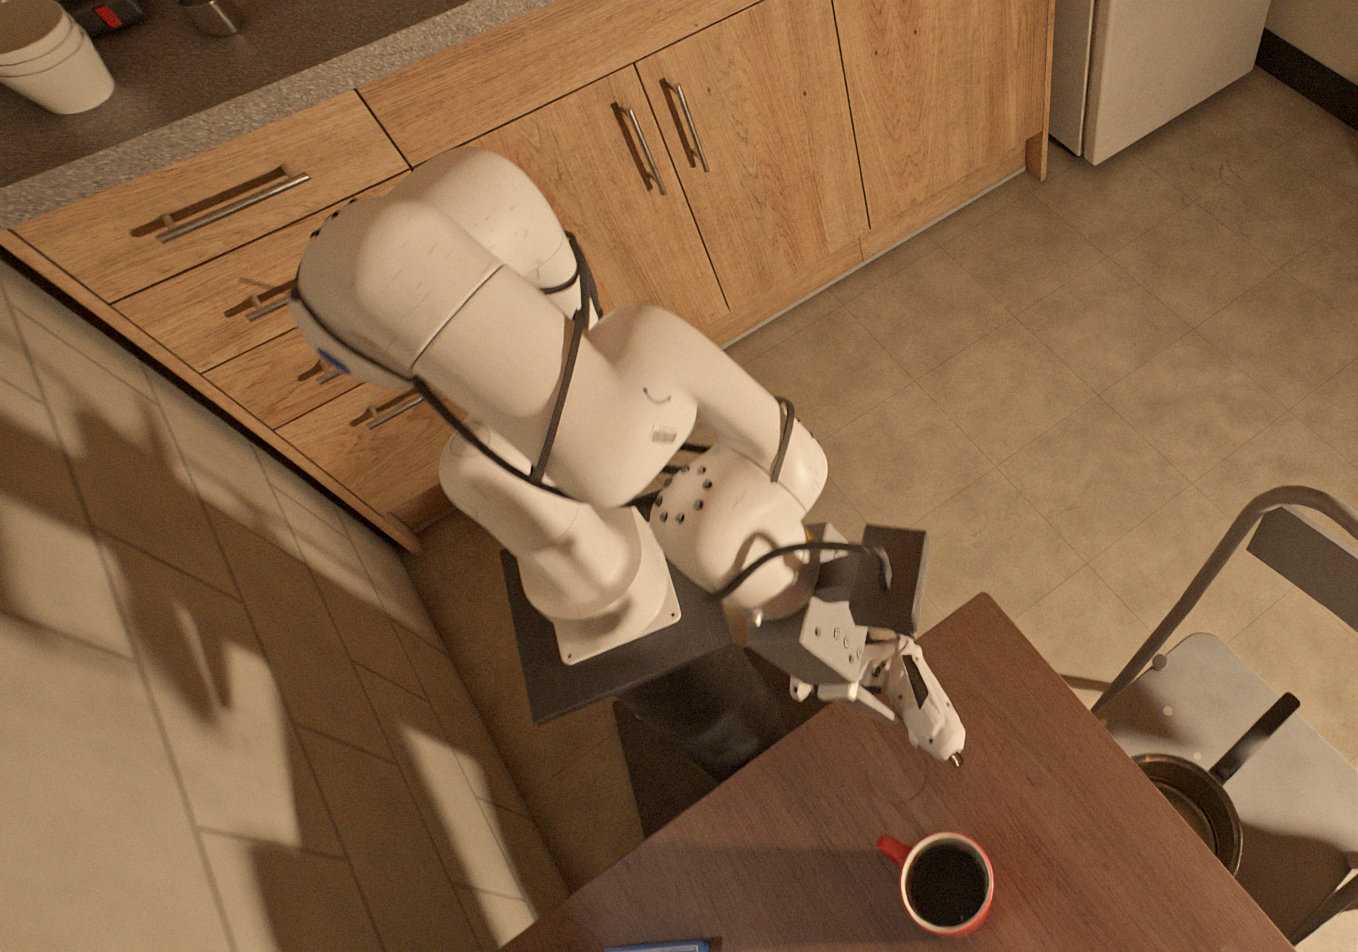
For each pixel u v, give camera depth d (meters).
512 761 1.654
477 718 1.669
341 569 1.517
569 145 1.458
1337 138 2.330
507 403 0.475
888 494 1.886
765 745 1.303
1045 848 0.818
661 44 1.438
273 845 0.882
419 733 1.376
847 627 0.667
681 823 0.843
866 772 0.858
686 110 1.498
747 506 0.542
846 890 0.808
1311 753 1.140
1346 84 2.289
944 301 2.129
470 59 1.284
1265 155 2.313
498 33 1.283
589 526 0.802
